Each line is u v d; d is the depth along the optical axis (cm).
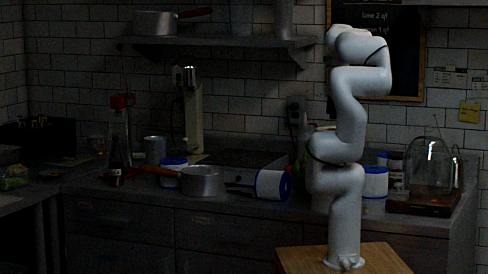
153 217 302.8
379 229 267.2
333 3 324.9
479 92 309.1
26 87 395.4
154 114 370.0
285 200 290.5
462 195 294.5
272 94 344.8
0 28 374.5
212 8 348.5
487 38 304.8
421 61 315.1
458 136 316.3
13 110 387.6
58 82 388.3
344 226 236.5
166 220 300.7
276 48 340.2
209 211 292.1
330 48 258.6
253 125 351.0
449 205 266.6
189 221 296.8
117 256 312.9
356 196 235.1
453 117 315.7
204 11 336.6
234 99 352.4
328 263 241.2
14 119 388.8
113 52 372.6
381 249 255.6
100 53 375.6
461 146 316.5
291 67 339.0
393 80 320.9
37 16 386.2
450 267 265.0
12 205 291.3
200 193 296.1
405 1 288.8
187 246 299.1
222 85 353.4
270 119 347.3
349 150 228.3
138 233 306.9
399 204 272.6
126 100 323.2
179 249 301.0
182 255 300.8
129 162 334.2
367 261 245.2
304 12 332.3
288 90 341.5
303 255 251.3
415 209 270.6
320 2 328.8
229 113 354.7
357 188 234.4
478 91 309.2
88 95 382.6
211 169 309.7
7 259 390.7
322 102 336.4
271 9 337.8
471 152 315.3
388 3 316.0
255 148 350.0
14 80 386.7
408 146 325.2
